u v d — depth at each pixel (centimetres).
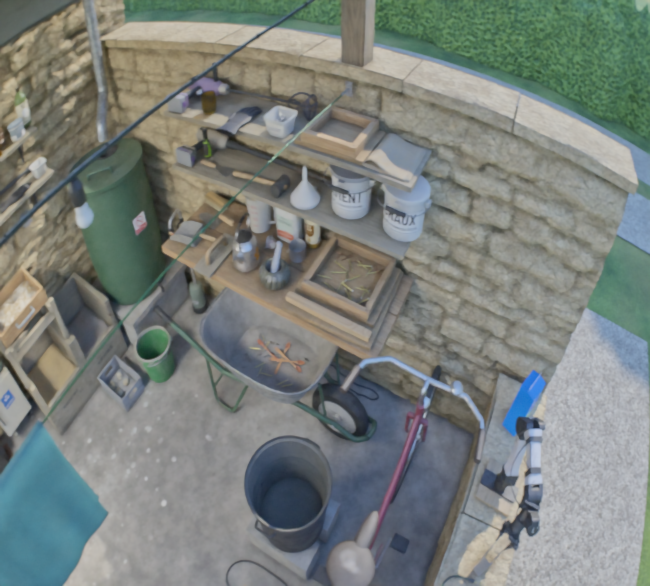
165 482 244.4
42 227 252.8
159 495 238.8
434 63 177.9
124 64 243.0
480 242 183.9
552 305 178.8
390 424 269.4
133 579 204.7
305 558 200.1
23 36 188.0
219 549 220.5
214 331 254.7
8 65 186.6
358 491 242.7
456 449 256.2
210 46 201.4
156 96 247.2
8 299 228.7
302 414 275.3
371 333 190.9
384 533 226.2
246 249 212.2
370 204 196.5
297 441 199.6
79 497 93.3
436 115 164.6
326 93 187.8
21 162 221.3
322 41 194.4
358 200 183.5
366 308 194.0
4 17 42.7
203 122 193.0
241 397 263.2
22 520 74.6
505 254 181.4
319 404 252.8
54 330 256.5
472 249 190.5
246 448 260.5
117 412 273.4
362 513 234.2
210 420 272.3
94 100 262.1
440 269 205.8
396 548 196.8
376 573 212.0
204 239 237.7
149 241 277.3
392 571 212.2
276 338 273.0
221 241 226.4
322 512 176.0
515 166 156.0
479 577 153.5
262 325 279.4
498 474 170.7
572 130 145.4
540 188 155.1
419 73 168.5
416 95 162.5
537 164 150.4
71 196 81.2
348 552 132.0
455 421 261.4
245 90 210.3
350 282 210.4
